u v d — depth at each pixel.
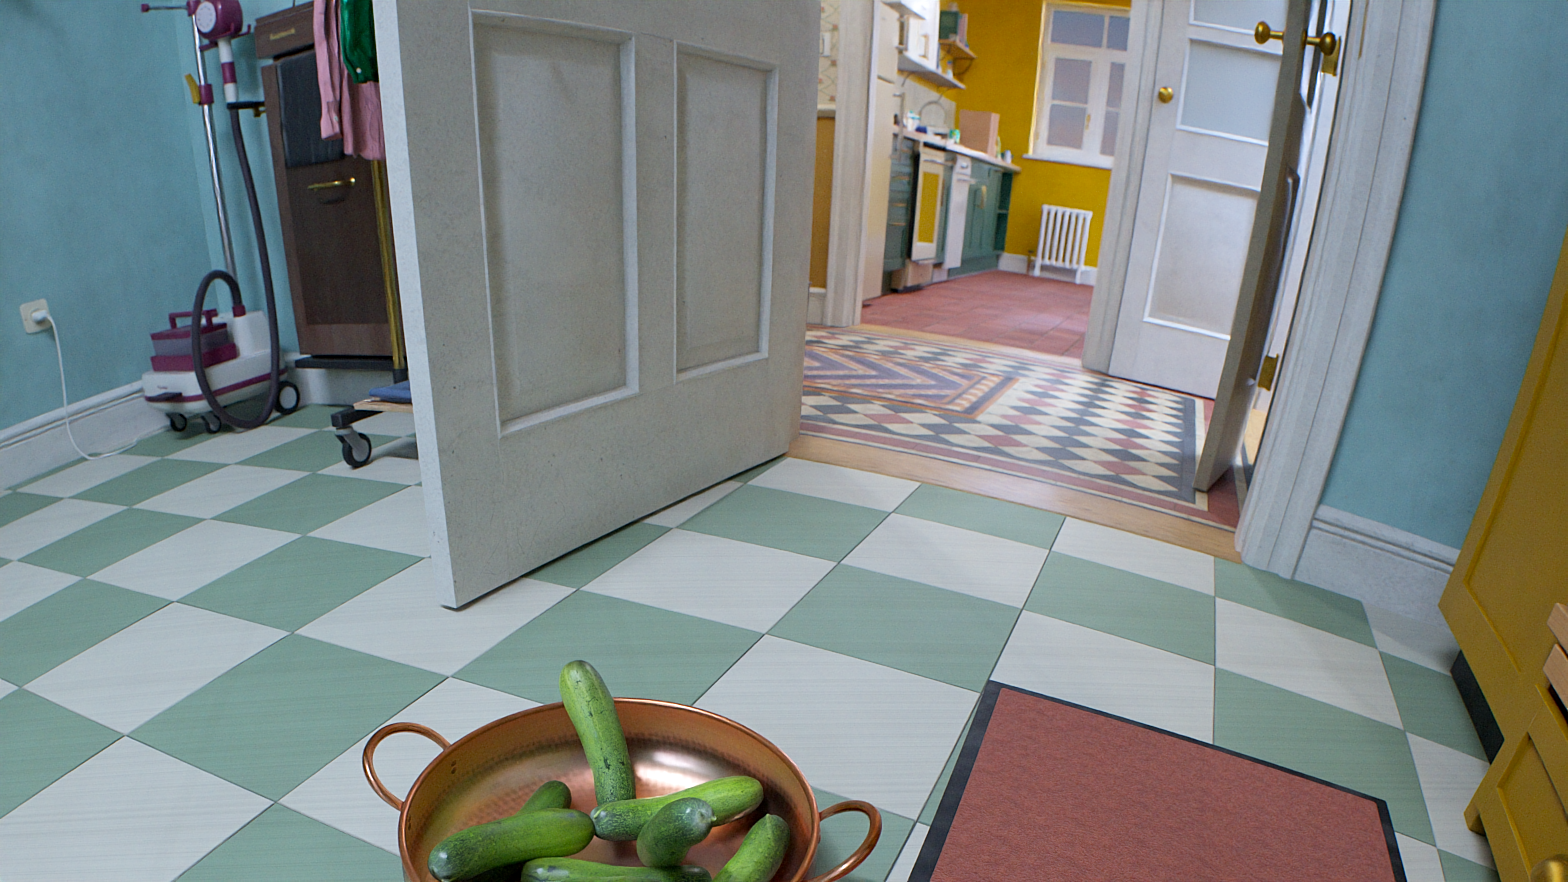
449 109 0.888
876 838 0.698
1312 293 1.203
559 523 1.386
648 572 1.386
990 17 5.429
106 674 1.205
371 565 1.447
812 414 2.186
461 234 0.994
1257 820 0.896
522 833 0.790
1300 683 1.149
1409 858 0.851
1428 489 1.239
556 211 1.098
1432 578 1.303
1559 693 0.696
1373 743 1.031
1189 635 1.251
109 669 1.217
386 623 1.275
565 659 1.174
